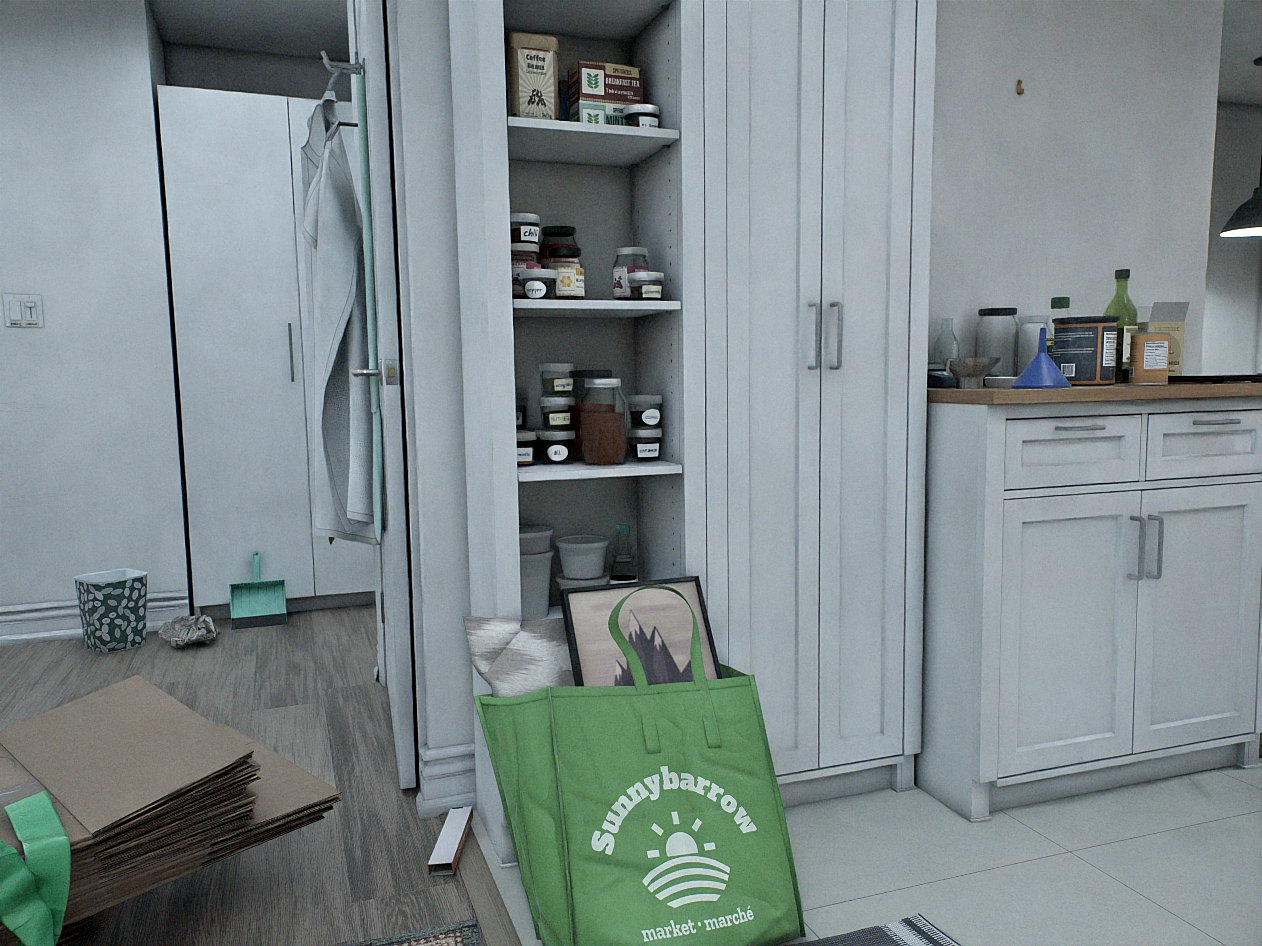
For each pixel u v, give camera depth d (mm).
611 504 2150
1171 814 2069
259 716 2738
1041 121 2498
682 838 1606
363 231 2275
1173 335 2410
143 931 1690
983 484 1943
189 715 1706
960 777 2063
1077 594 2060
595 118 1910
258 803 1716
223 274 3688
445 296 2021
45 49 3426
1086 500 2035
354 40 2767
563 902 1550
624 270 1929
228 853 1647
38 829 1400
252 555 3819
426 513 2051
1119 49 2559
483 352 1799
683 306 1867
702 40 1828
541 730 1656
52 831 1396
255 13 3763
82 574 3619
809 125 1925
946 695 2091
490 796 1957
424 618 2075
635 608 1841
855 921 1677
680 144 1839
